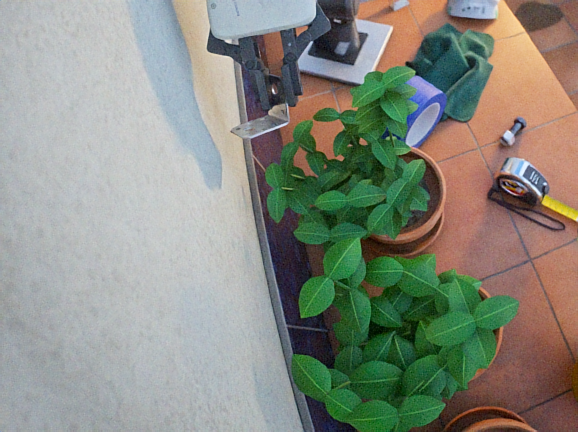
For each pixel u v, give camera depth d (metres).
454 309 0.228
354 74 0.759
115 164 0.198
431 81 0.735
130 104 0.235
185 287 0.226
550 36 1.884
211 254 0.284
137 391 0.138
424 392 0.269
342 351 0.324
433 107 0.659
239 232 0.364
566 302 0.516
